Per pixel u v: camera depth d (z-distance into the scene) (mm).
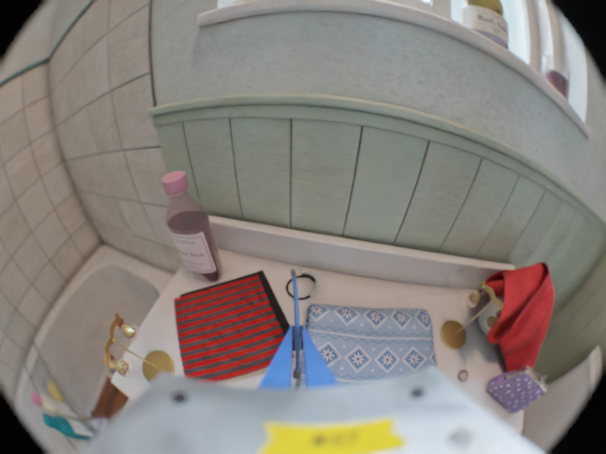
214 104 252
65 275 506
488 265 296
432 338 263
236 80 249
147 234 544
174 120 285
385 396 53
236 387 62
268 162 311
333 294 353
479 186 241
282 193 341
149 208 461
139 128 316
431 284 354
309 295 345
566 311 281
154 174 384
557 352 240
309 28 186
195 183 372
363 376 232
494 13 72
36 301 319
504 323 191
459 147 215
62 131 358
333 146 273
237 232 383
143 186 416
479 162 221
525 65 95
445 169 246
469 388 185
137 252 651
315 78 230
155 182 398
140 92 265
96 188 484
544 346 344
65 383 304
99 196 506
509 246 280
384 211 317
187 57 229
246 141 296
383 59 192
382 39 175
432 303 327
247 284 360
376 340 271
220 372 234
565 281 257
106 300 674
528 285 167
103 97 274
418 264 331
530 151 178
